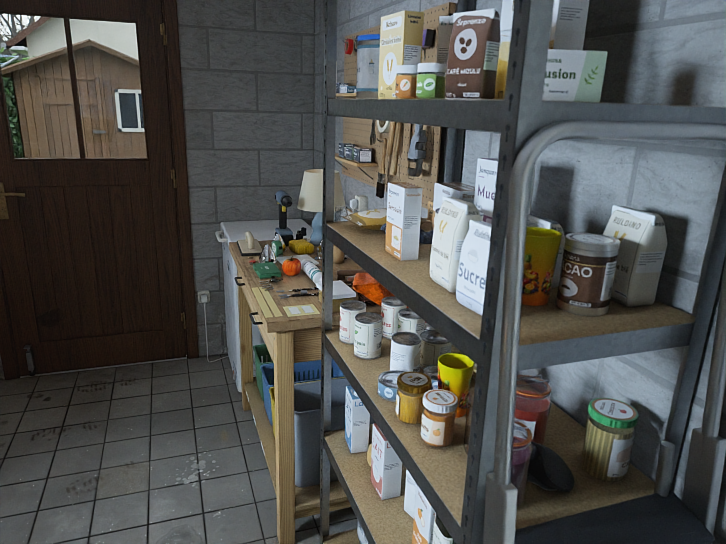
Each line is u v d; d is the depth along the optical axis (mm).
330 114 1446
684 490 949
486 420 813
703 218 919
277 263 2296
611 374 1140
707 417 897
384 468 1461
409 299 1045
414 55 1189
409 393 1195
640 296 956
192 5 2838
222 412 2805
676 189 964
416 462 1076
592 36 1126
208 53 2929
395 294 1110
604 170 1118
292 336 1741
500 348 743
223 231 3021
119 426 2659
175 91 2916
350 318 1570
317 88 3101
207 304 3322
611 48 1080
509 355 728
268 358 2752
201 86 2962
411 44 1180
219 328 3392
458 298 952
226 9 2895
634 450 1096
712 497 904
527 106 684
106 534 2002
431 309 959
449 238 990
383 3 2130
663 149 985
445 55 1292
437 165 1739
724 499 919
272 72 3063
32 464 2367
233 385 3073
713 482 898
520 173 679
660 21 972
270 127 3144
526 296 957
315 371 2613
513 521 768
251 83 3042
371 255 1248
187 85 2938
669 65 960
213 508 2145
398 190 1197
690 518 923
